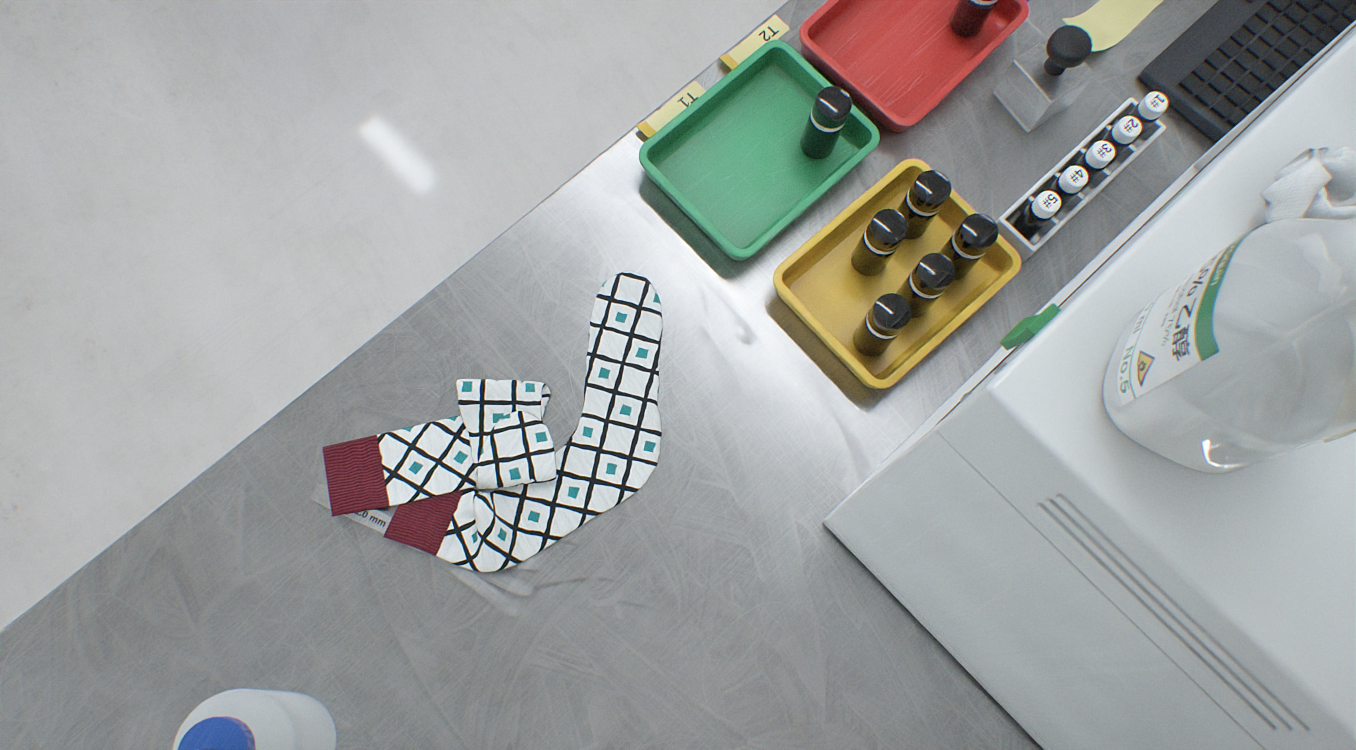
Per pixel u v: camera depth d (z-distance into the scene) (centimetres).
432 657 83.3
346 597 84.2
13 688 81.1
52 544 166.6
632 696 83.3
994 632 73.9
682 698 83.5
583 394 89.8
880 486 71.5
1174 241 54.4
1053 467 51.8
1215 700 55.8
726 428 89.7
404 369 89.5
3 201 181.4
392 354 89.8
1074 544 55.2
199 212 182.9
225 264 180.6
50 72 188.4
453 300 91.5
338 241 182.9
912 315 92.3
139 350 175.7
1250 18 113.6
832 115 90.1
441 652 83.4
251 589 83.9
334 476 86.2
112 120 186.6
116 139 185.7
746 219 94.7
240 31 192.8
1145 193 98.1
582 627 84.6
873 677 84.8
